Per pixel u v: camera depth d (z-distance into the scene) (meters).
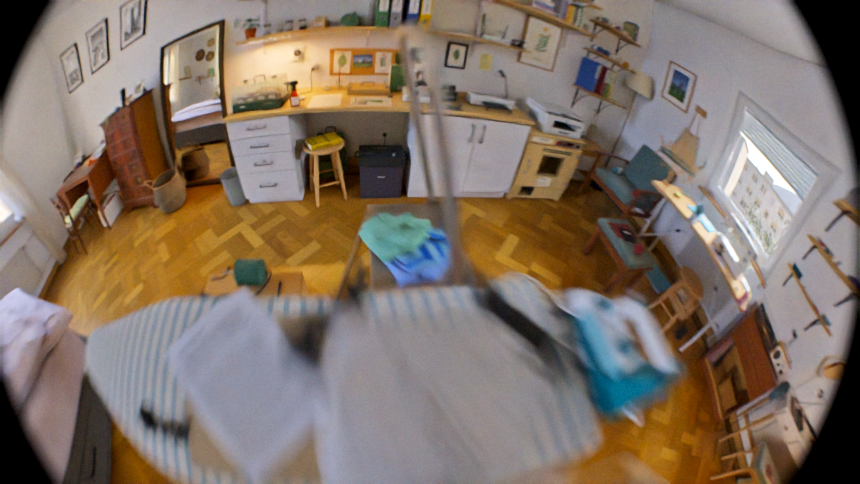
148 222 1.596
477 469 0.068
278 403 0.303
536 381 0.131
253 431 0.262
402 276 0.626
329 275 1.554
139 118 1.191
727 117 0.979
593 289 1.705
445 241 0.690
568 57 1.915
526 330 0.157
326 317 0.153
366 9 1.491
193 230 1.632
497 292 0.178
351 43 1.671
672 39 1.274
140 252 1.365
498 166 2.052
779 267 0.518
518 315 0.170
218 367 0.314
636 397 0.276
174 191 1.644
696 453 0.598
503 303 0.173
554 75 2.053
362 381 0.101
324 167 2.139
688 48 1.113
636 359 0.345
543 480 0.067
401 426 0.083
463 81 2.044
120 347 0.248
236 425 0.260
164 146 1.737
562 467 0.864
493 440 0.079
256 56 1.535
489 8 1.581
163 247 1.459
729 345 0.908
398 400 0.093
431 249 0.665
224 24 1.209
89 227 1.312
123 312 0.982
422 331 0.132
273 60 1.607
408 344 0.122
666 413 0.969
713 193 1.412
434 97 0.318
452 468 0.068
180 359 0.298
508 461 0.071
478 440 0.079
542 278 1.732
